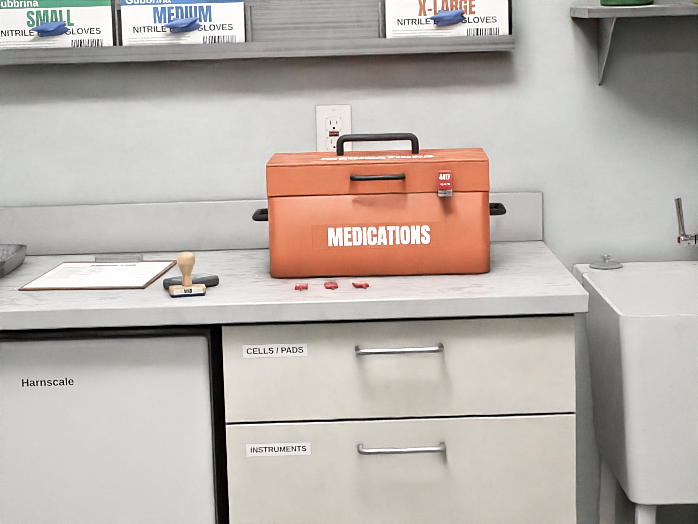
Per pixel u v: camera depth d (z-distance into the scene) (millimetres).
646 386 2927
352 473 2921
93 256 3440
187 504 2946
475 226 3065
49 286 3049
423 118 3450
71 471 2935
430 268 3078
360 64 3433
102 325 2857
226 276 3138
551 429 2913
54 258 3428
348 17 3413
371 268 3081
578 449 3557
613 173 3471
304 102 3443
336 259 3080
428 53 3431
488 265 3083
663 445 2949
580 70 3439
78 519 2948
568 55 3434
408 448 2879
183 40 3350
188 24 3330
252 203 3459
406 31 3352
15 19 3340
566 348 2893
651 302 3384
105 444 2929
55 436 2926
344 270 3083
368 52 3351
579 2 3419
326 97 3442
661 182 3475
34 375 2910
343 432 2911
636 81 3444
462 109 3449
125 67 3429
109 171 3460
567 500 2933
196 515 2949
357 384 2898
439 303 2857
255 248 3473
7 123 3443
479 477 2925
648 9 3185
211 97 3440
